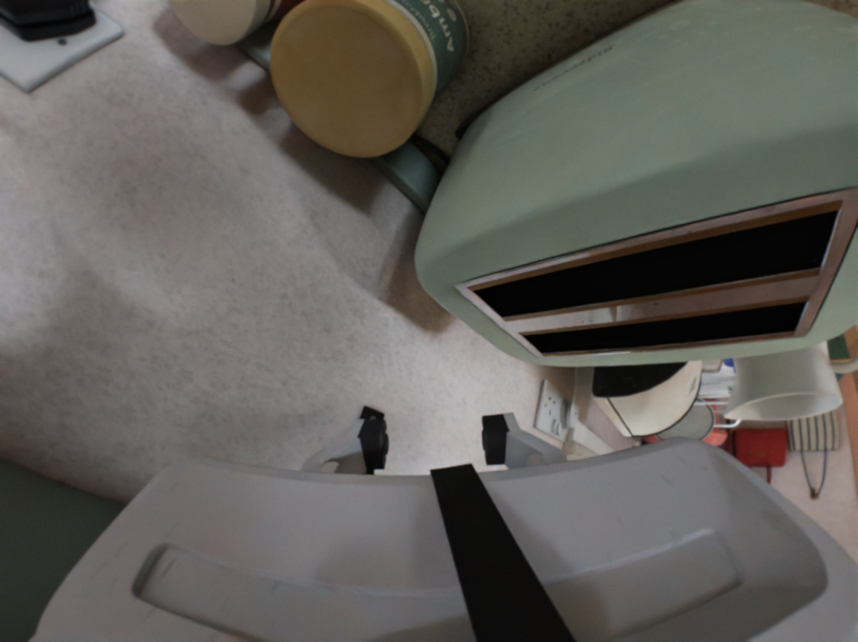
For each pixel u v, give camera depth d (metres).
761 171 0.053
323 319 0.231
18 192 0.074
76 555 0.056
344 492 0.072
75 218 0.102
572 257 0.120
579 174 0.094
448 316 0.337
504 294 0.196
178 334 0.151
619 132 0.084
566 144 0.103
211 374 0.165
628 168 0.079
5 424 0.066
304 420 0.209
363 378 0.252
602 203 0.091
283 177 0.211
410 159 0.292
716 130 0.056
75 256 0.103
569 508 0.062
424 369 0.304
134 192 0.130
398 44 0.112
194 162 0.159
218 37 0.116
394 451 0.266
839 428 0.723
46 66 0.070
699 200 0.072
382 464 0.117
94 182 0.109
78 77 0.089
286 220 0.213
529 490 0.070
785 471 0.855
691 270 0.109
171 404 0.142
